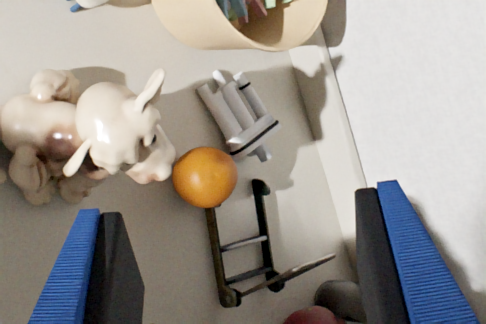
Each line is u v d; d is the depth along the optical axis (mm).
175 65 606
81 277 54
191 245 586
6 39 501
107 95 419
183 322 565
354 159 683
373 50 650
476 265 629
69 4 543
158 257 561
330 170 701
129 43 577
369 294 58
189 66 616
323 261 558
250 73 663
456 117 609
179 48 611
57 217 506
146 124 418
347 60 673
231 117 623
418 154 644
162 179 448
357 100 676
